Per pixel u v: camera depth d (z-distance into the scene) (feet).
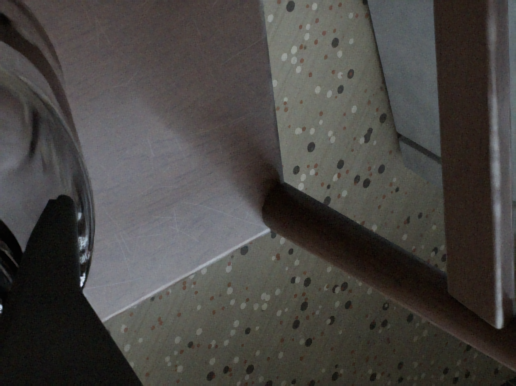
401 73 4.969
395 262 2.695
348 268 2.790
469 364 6.145
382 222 5.457
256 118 2.882
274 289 5.213
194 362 5.088
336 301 5.453
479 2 2.176
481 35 2.203
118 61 2.617
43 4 2.474
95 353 0.360
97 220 2.719
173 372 5.040
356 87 5.107
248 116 2.867
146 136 2.721
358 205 5.337
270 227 2.982
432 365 5.981
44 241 0.445
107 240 2.752
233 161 2.885
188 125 2.777
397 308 5.700
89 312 0.387
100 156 2.669
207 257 2.934
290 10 4.779
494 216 2.360
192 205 2.857
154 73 2.679
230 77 2.800
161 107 2.719
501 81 2.235
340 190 5.246
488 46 2.200
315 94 4.992
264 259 5.125
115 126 2.666
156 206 2.799
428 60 4.747
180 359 5.039
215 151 2.845
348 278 5.449
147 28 2.632
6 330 0.376
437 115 4.893
